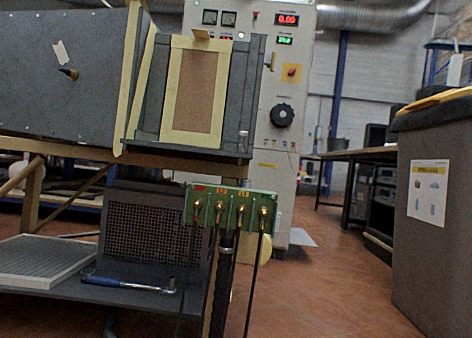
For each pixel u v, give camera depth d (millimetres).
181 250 864
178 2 5900
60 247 989
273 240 1531
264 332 877
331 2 5671
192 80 672
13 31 679
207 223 535
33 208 1104
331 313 1045
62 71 610
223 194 539
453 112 892
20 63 674
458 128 887
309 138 6448
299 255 1695
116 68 613
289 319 969
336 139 3278
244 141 666
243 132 594
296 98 1532
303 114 1531
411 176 1115
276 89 1537
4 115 683
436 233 951
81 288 757
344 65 6157
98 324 821
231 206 521
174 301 747
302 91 1530
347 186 2523
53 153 670
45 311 858
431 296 958
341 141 3261
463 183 860
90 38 629
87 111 629
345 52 6153
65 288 748
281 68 1534
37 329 778
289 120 1484
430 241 978
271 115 1497
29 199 1093
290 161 1521
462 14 5677
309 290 1220
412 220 1088
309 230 2421
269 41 1536
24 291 720
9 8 6795
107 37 619
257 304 1046
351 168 2465
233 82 665
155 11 6276
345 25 5852
